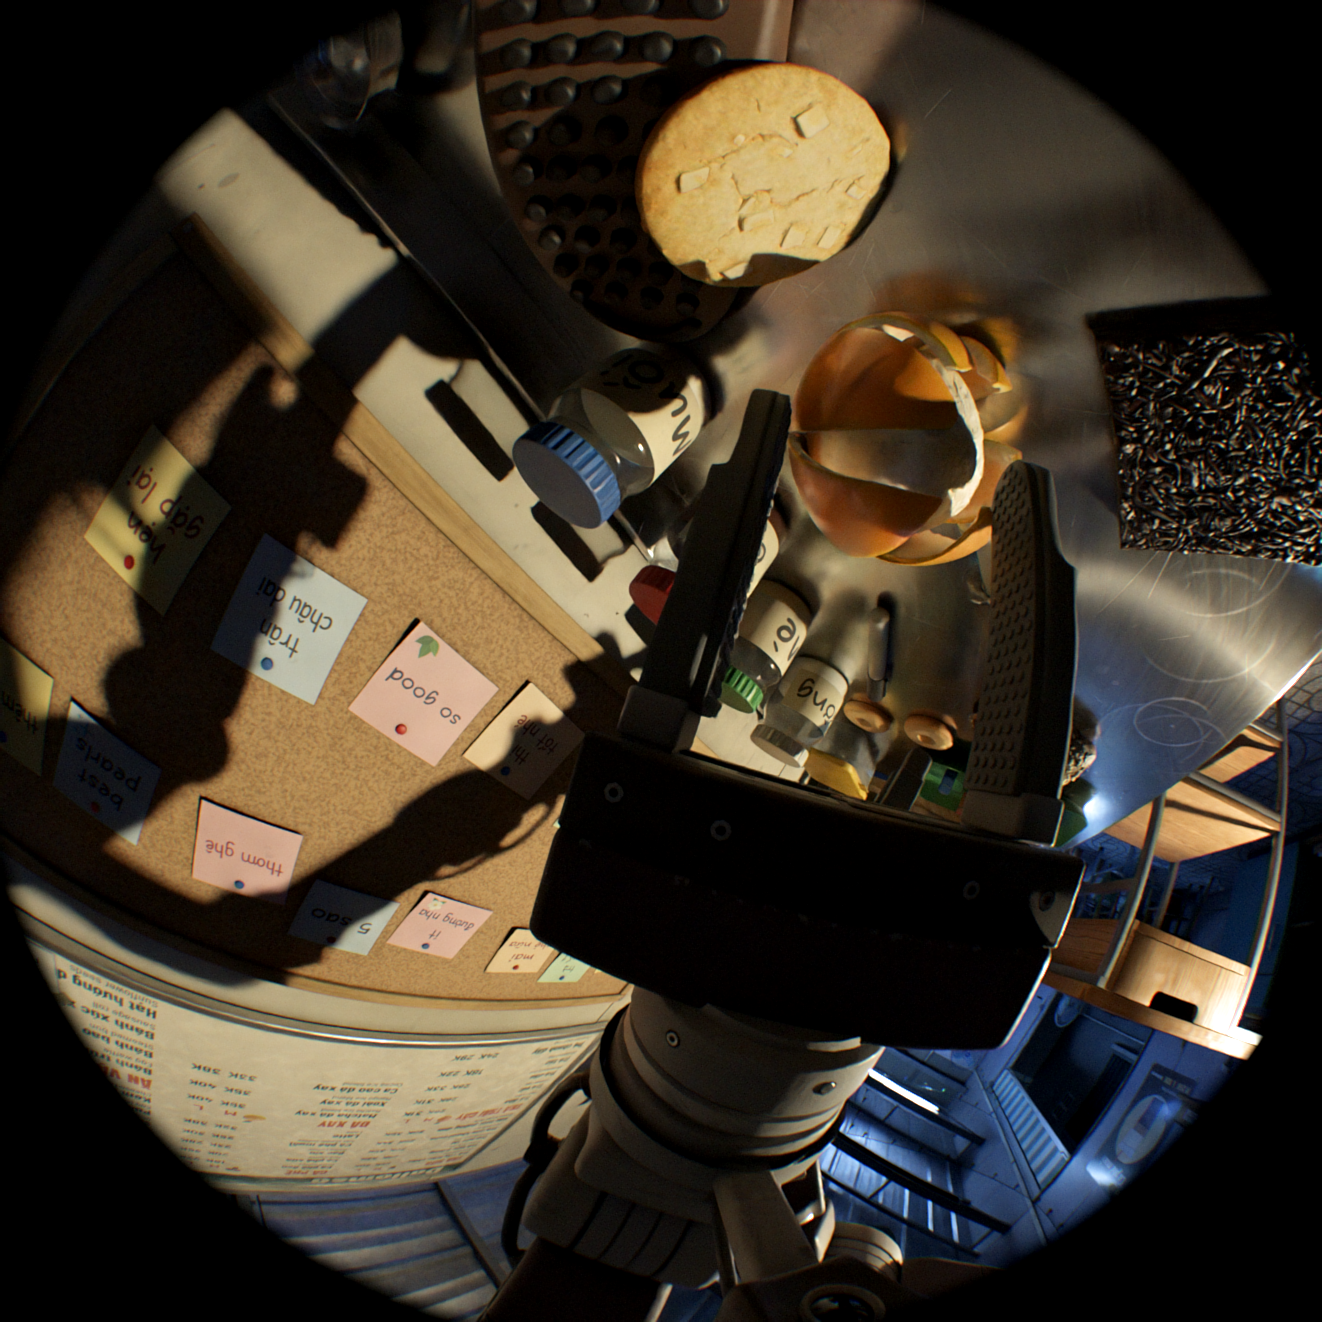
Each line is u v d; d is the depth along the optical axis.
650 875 0.066
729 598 0.087
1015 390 0.103
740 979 0.058
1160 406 0.052
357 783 0.215
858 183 0.064
